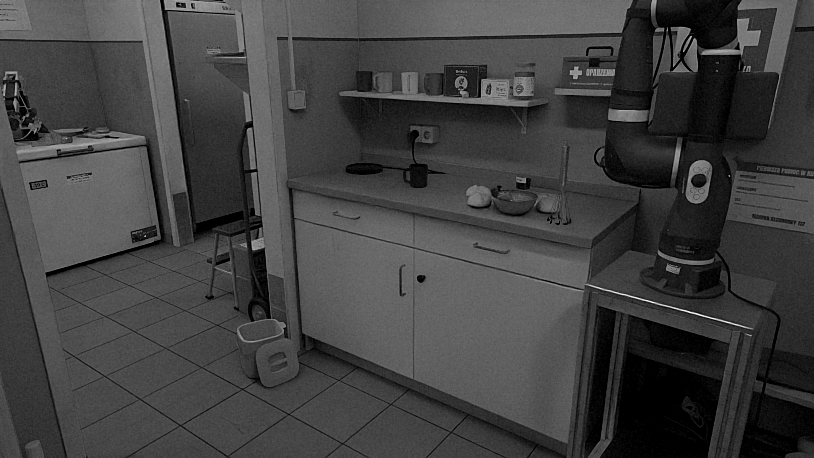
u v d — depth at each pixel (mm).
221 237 4509
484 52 2364
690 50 1783
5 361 1746
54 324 1829
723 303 1408
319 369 2649
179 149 4148
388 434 2204
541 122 2293
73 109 4273
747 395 1622
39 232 3651
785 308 1947
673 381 2139
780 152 1838
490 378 2129
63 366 1878
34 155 3539
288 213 2568
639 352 1951
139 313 3225
